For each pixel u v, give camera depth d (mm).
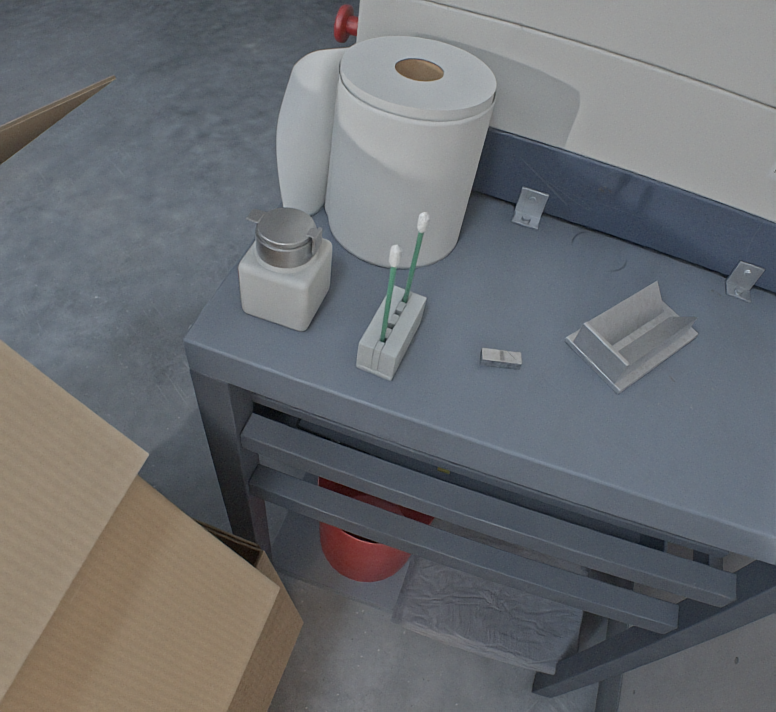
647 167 566
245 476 686
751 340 577
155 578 450
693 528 466
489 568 672
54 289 1556
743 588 548
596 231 653
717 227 585
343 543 919
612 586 670
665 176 566
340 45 2606
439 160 483
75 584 395
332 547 982
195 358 516
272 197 1884
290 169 571
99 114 2089
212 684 479
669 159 551
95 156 1931
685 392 525
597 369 524
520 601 1066
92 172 1877
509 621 1040
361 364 495
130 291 1582
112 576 420
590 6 474
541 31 507
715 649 768
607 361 509
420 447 504
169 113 2129
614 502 474
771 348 574
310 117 546
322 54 520
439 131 459
